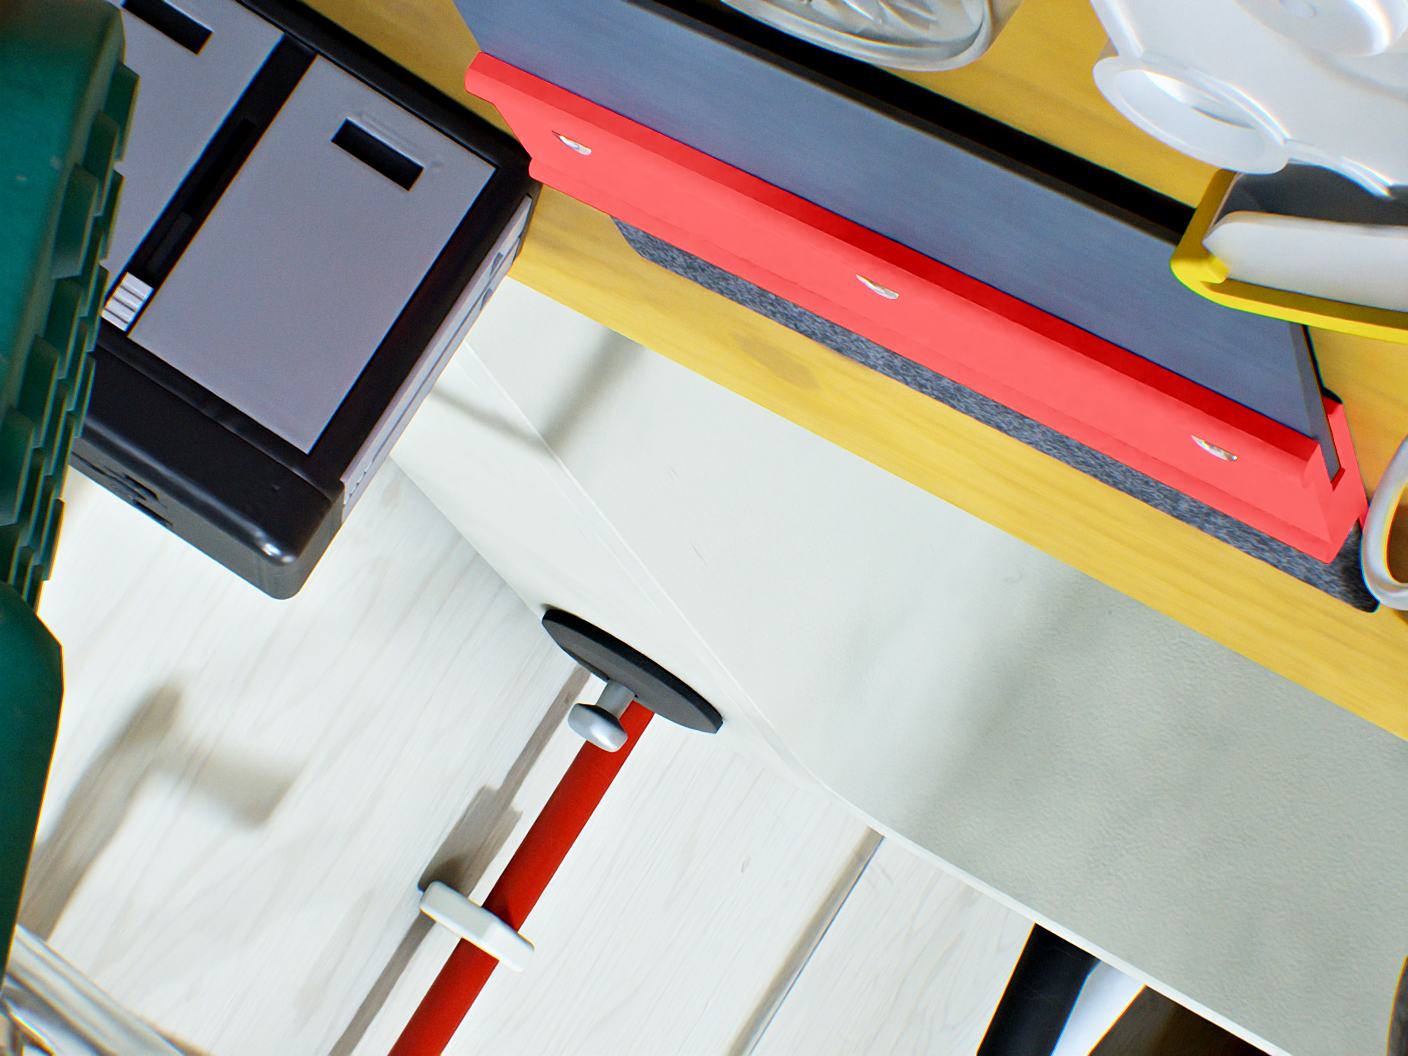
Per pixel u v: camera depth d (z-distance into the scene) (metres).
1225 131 0.234
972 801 1.045
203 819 0.966
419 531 0.999
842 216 0.312
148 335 0.368
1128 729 1.036
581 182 0.347
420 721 1.058
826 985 1.538
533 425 0.773
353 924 1.083
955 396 0.353
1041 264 0.292
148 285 0.368
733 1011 1.444
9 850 0.069
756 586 0.929
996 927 1.739
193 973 1.004
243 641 0.939
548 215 0.400
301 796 1.012
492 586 1.058
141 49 0.371
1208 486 0.313
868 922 1.548
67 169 0.080
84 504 0.839
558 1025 1.277
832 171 0.303
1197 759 1.026
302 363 0.369
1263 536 0.332
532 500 0.861
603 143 0.325
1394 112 0.210
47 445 0.087
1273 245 0.237
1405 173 0.219
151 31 0.372
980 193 0.285
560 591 0.984
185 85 0.371
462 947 1.113
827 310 0.333
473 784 1.113
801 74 0.287
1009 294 0.303
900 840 1.053
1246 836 1.014
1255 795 1.017
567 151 0.339
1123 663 1.043
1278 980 0.997
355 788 1.040
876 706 1.045
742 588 0.922
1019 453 0.373
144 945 0.970
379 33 0.367
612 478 0.821
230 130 0.373
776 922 1.438
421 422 0.852
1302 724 1.019
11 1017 0.784
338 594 0.974
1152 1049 2.211
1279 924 1.002
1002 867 1.036
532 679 1.115
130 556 0.869
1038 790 1.039
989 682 1.054
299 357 0.369
